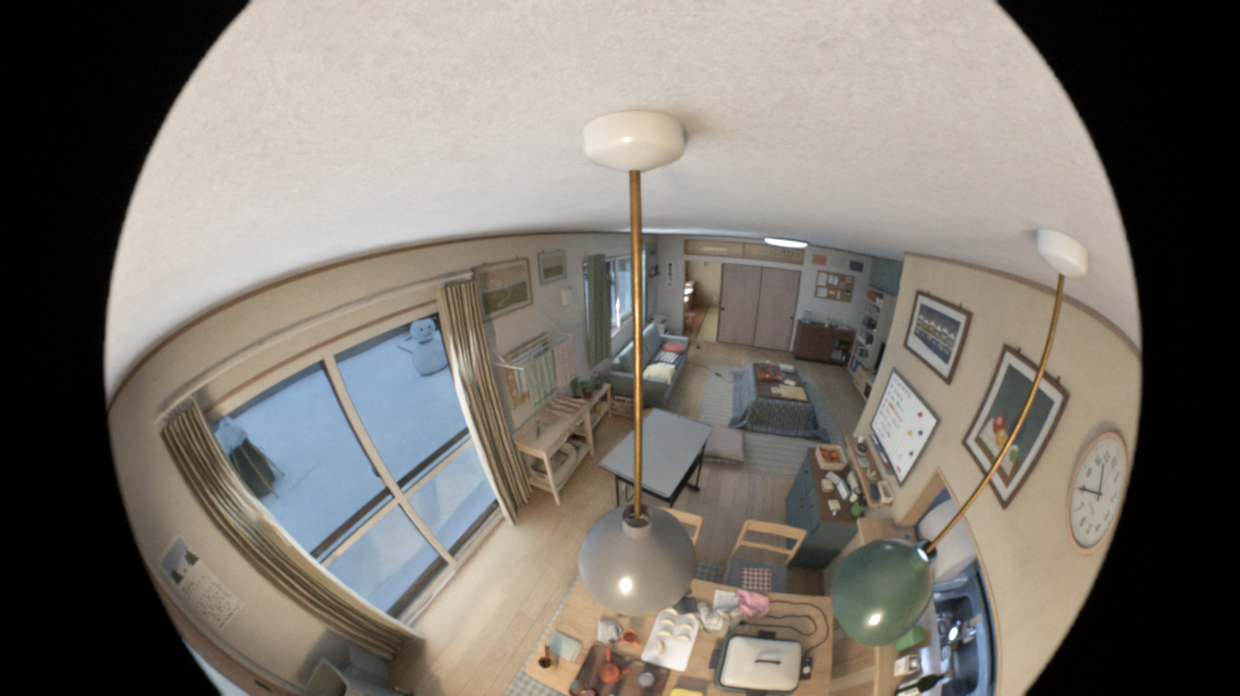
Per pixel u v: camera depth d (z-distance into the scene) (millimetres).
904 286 1199
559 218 1166
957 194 147
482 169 294
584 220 1399
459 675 948
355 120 89
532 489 2653
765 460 2876
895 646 409
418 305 1377
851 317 4783
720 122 190
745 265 5366
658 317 6036
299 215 185
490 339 2005
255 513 413
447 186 333
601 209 934
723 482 2663
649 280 5627
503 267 1989
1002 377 425
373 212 336
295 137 62
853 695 460
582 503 2509
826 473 1676
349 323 995
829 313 4969
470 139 192
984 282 518
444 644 1131
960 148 73
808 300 5065
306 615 491
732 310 5869
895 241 824
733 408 3814
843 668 686
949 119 55
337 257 708
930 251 751
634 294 295
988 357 516
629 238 4314
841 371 4734
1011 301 370
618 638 917
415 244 1197
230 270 171
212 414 309
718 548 1985
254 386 536
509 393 2287
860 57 55
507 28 65
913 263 1077
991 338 499
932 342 918
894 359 1315
